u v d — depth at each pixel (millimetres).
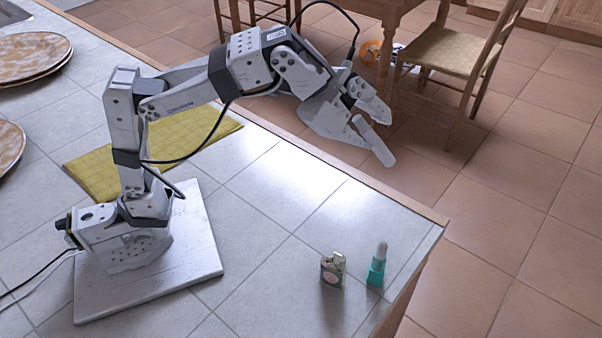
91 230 465
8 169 625
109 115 353
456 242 1580
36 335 455
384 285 488
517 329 1328
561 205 1703
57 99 801
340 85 377
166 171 643
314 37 2886
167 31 3014
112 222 475
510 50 2671
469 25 2955
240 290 488
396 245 530
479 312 1372
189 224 549
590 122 2099
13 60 887
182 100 349
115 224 477
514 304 1390
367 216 566
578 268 1486
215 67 338
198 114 749
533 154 1935
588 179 1808
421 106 2247
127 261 492
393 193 594
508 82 2394
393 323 620
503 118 2145
